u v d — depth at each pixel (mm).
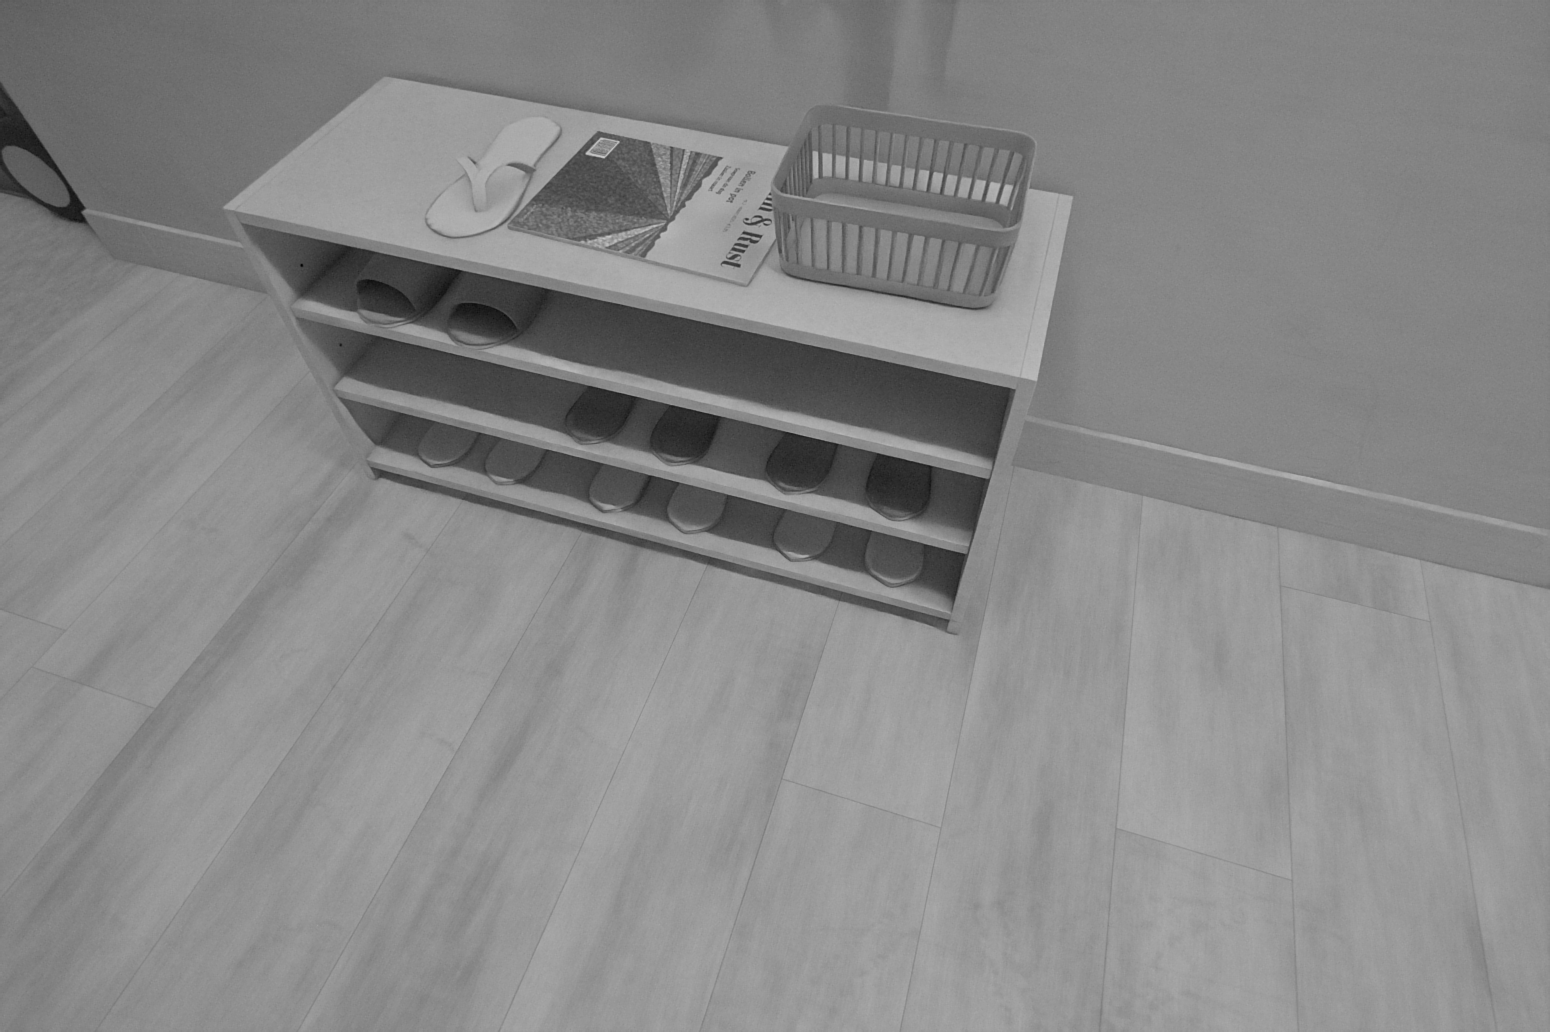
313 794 1053
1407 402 1110
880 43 978
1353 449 1186
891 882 996
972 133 935
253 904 977
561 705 1126
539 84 1145
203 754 1083
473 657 1168
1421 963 949
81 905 975
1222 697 1140
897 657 1173
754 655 1173
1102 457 1313
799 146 930
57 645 1174
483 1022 908
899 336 873
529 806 1046
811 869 1004
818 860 1010
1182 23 877
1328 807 1053
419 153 1073
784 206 858
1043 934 964
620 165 1051
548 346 1066
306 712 1118
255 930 960
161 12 1240
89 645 1174
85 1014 910
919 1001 923
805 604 1222
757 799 1053
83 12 1282
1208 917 976
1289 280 1039
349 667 1157
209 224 1548
